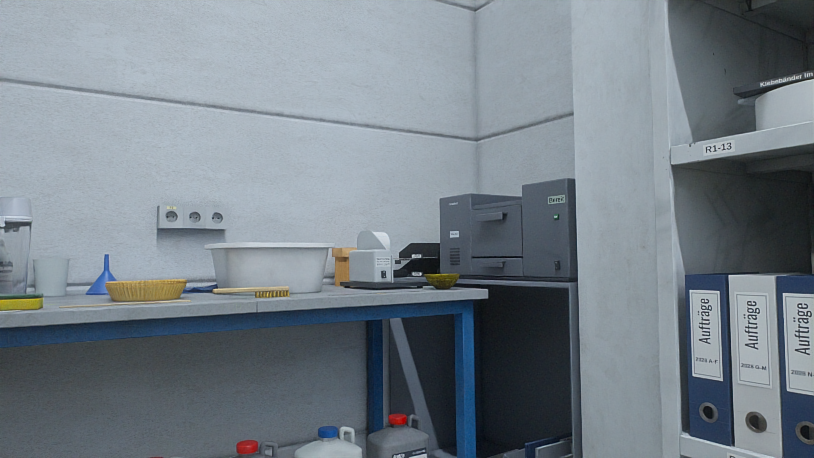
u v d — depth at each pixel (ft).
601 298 5.181
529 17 8.188
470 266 6.681
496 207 6.400
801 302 3.311
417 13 8.602
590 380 5.270
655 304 4.736
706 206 4.244
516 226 6.059
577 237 5.417
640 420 4.836
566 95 7.603
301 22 7.602
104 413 6.188
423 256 8.248
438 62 8.769
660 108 3.996
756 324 3.501
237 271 5.505
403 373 8.138
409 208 8.373
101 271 6.233
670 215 3.922
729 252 4.380
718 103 4.390
